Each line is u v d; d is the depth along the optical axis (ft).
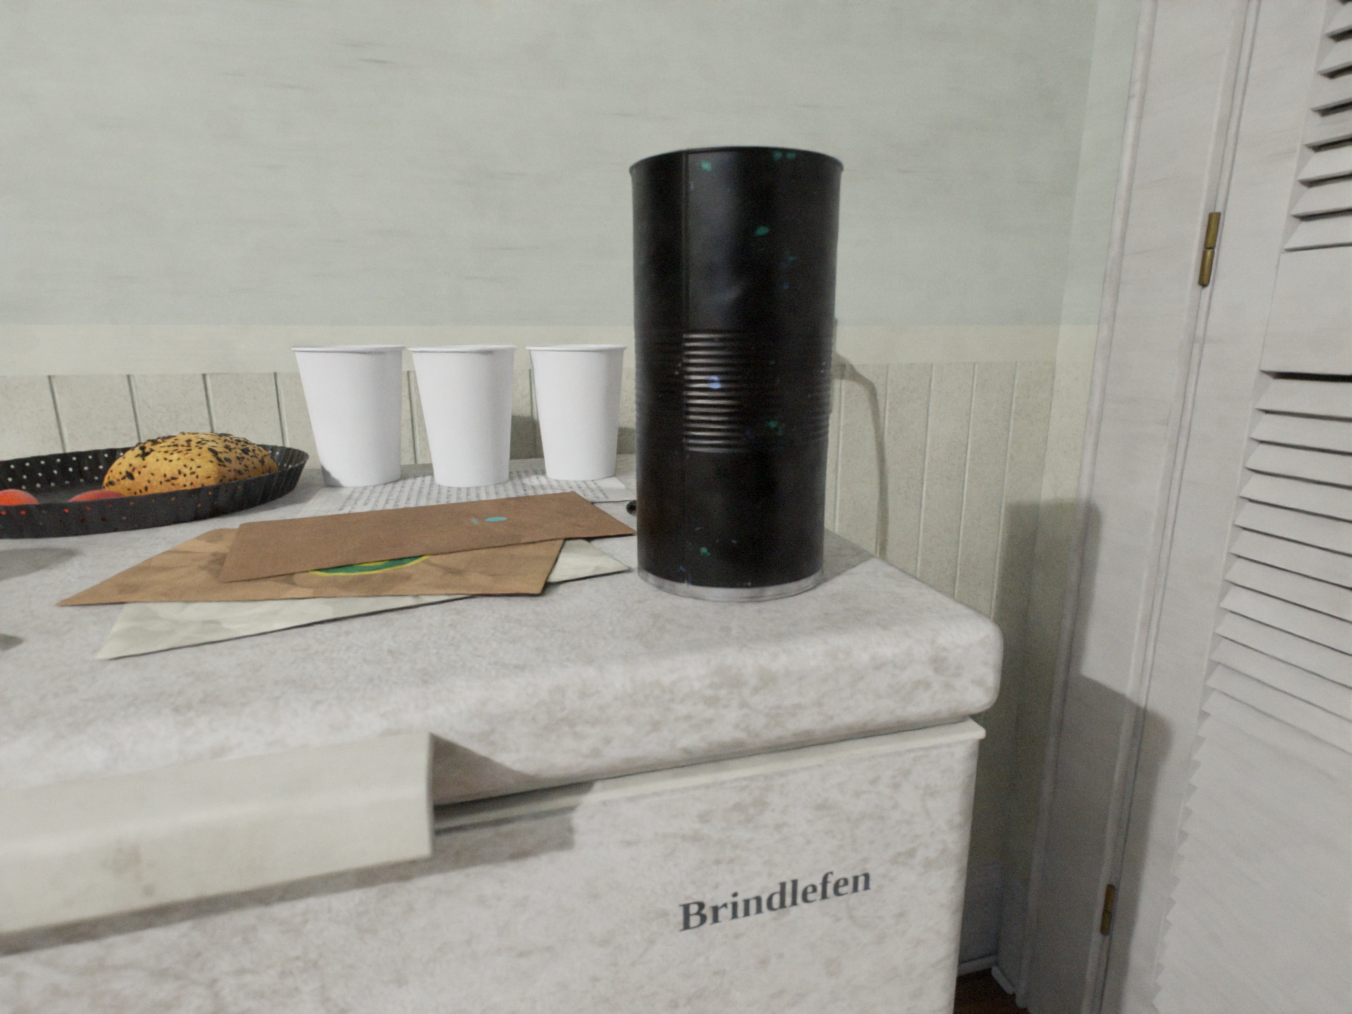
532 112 2.472
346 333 2.461
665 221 1.077
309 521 1.626
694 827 1.036
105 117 2.177
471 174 2.464
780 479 1.137
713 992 1.109
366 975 0.951
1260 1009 2.603
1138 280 2.755
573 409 2.013
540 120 2.484
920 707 1.079
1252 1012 2.616
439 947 0.970
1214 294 2.548
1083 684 3.129
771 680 1.002
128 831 0.731
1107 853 3.087
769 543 1.154
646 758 0.981
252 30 2.224
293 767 0.819
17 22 2.081
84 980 0.857
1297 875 2.434
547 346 2.174
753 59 2.624
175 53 2.187
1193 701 2.720
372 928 0.939
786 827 1.078
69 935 0.842
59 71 2.127
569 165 2.539
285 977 0.922
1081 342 3.091
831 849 1.110
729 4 2.563
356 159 2.367
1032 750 3.527
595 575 1.300
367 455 1.987
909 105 2.813
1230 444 2.527
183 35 2.183
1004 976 3.723
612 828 1.001
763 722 1.012
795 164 1.038
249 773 0.808
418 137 2.400
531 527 1.549
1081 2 2.906
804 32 2.651
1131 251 2.776
